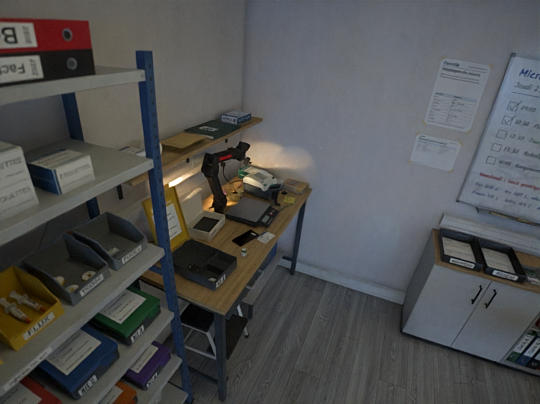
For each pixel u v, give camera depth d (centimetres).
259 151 250.9
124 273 98.2
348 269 269.0
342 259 266.7
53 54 57.3
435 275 192.9
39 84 55.5
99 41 110.4
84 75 65.2
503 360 200.3
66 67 60.7
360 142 215.8
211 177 169.1
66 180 70.4
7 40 48.7
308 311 245.0
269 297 255.0
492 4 151.1
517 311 180.7
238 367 196.9
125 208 149.0
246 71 224.4
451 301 196.5
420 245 232.3
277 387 186.9
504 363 201.1
